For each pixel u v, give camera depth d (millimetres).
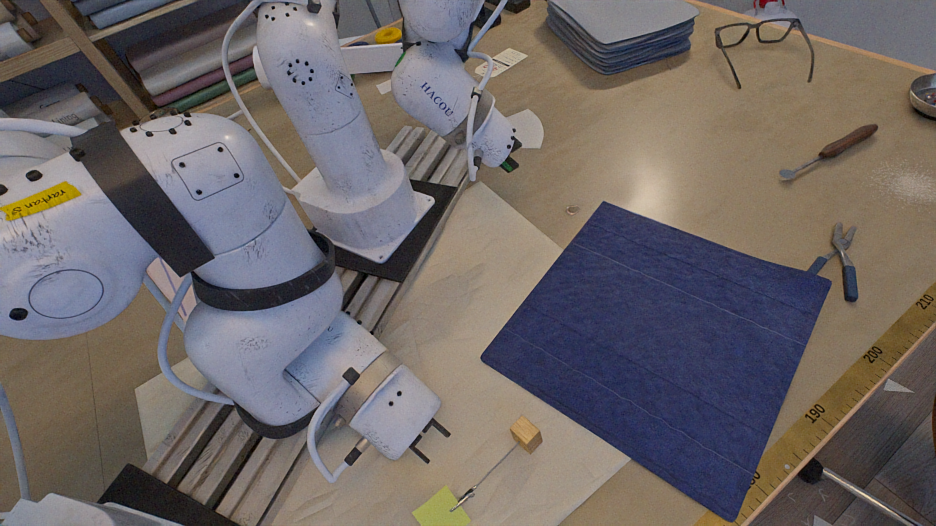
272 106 980
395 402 421
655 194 653
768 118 716
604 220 632
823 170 633
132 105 1794
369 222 563
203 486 451
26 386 613
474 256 632
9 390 613
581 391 488
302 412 394
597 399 480
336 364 412
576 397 484
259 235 287
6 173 229
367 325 542
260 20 436
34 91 1942
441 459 470
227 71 561
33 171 219
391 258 592
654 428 453
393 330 577
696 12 823
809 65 783
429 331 568
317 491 469
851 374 461
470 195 710
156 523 415
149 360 608
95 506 375
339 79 454
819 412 444
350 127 492
